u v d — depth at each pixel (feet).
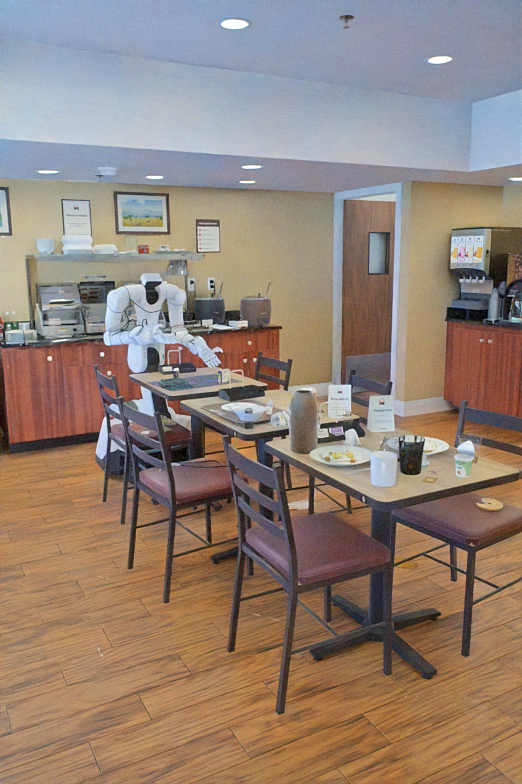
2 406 16.960
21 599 9.437
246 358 18.923
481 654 8.034
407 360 19.695
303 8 10.055
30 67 11.585
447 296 20.014
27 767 6.315
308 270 21.952
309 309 22.232
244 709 7.097
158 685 7.511
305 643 8.297
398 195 19.117
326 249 22.145
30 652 8.163
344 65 13.076
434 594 9.467
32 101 11.692
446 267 19.797
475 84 14.628
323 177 17.684
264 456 10.492
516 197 19.952
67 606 9.235
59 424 16.697
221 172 16.443
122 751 6.509
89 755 6.460
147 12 10.157
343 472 7.337
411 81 14.325
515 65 13.189
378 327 23.271
